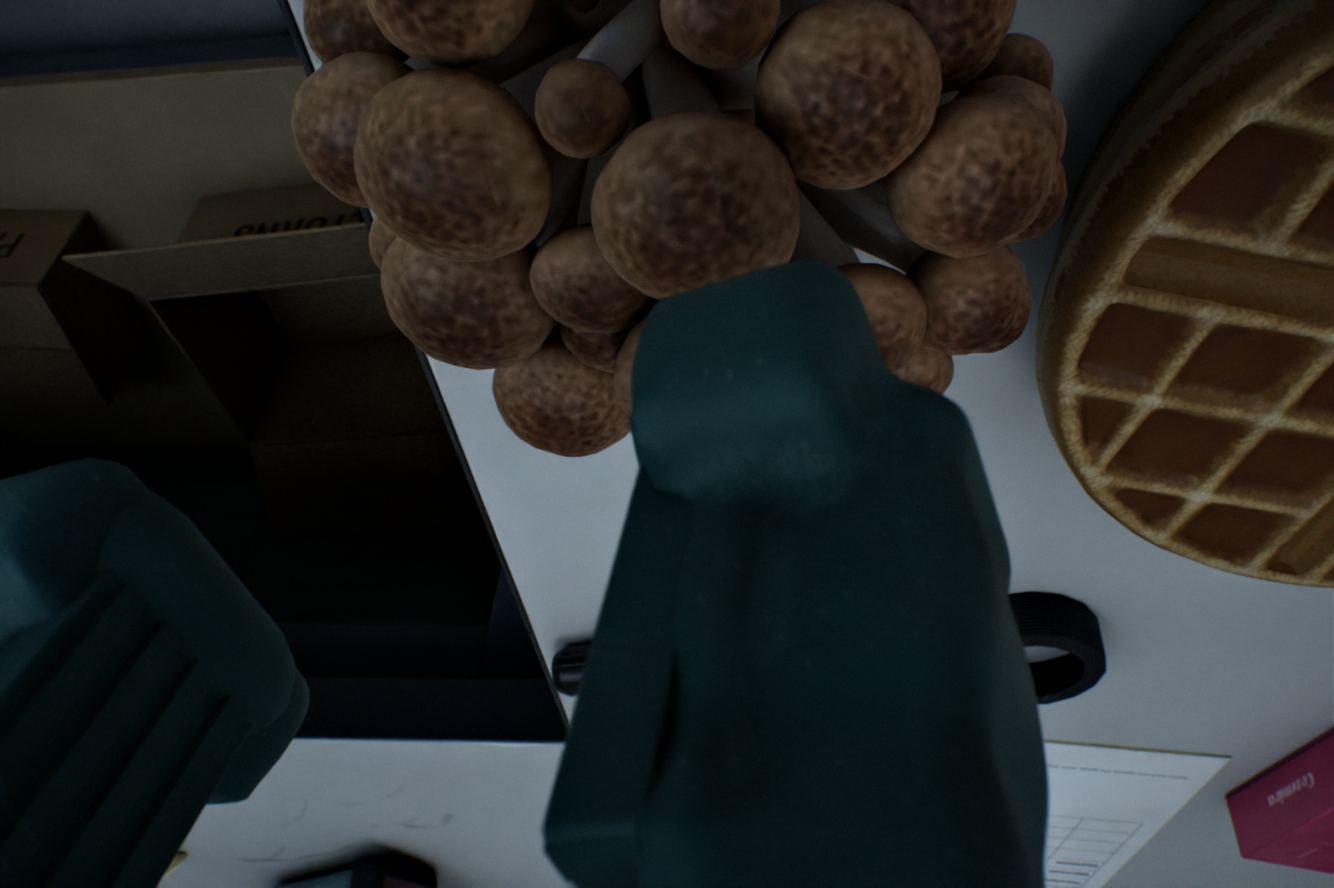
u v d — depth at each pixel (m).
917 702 0.052
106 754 0.090
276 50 1.065
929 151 0.133
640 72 0.179
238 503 1.446
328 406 1.232
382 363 1.263
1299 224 0.190
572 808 0.052
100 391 1.226
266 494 1.237
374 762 0.489
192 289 1.037
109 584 0.093
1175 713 0.403
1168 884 0.528
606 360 0.156
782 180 0.122
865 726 0.052
